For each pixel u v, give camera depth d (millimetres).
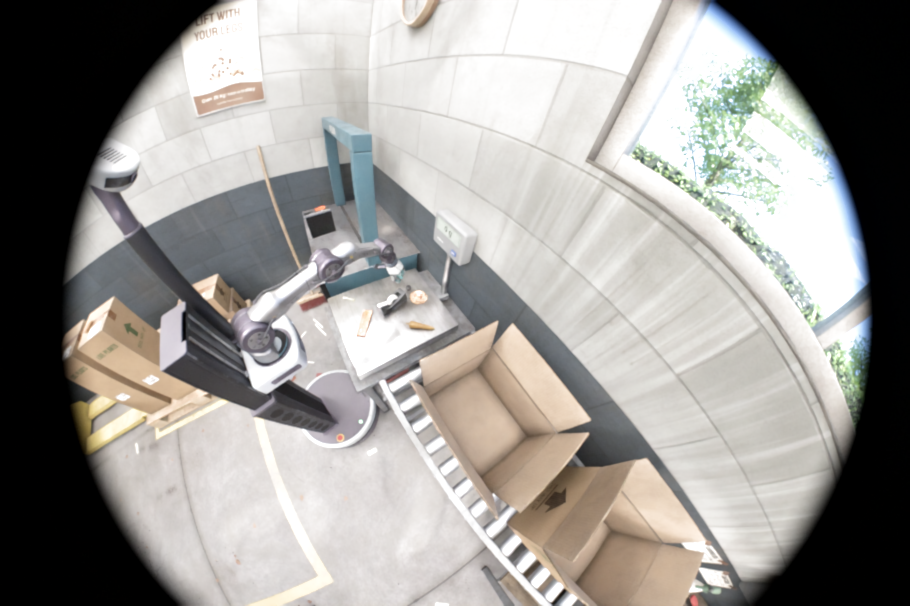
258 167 886
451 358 569
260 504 780
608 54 204
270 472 920
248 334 390
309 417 773
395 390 746
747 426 239
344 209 1390
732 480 264
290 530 758
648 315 401
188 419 849
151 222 526
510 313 817
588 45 214
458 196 768
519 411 705
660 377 416
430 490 1137
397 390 752
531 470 453
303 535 768
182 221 704
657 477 355
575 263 512
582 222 448
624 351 483
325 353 1513
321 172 1207
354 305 914
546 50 275
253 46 343
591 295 510
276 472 935
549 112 367
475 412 748
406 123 806
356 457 1152
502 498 400
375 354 802
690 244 279
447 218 753
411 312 962
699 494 350
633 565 337
